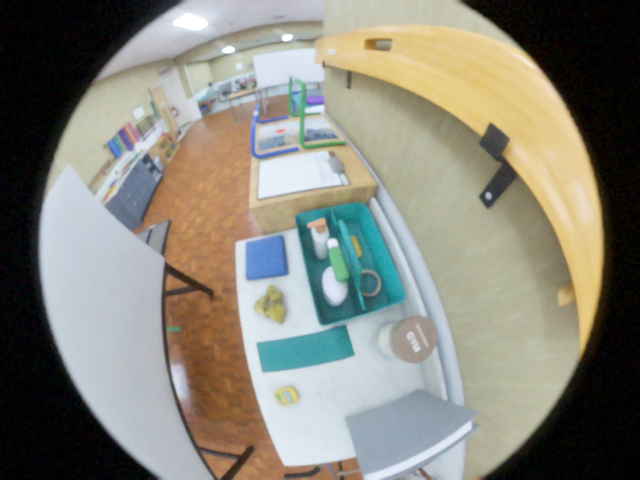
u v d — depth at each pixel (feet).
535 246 0.379
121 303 1.266
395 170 1.559
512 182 0.455
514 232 0.513
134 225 5.811
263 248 2.008
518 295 0.494
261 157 2.115
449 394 0.966
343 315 1.706
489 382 0.565
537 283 0.364
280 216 1.969
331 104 2.608
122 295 1.332
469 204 0.815
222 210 6.171
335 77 1.971
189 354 3.636
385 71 0.711
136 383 0.871
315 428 1.107
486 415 0.431
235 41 7.075
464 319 0.963
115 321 1.030
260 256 1.958
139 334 1.429
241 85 9.288
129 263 1.639
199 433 2.210
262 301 1.598
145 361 1.292
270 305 1.622
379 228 1.991
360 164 2.050
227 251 5.313
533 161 0.203
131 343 1.181
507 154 0.304
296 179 1.882
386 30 0.440
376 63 0.736
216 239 5.541
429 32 0.240
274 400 1.267
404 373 1.375
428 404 0.877
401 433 0.644
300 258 2.023
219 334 4.054
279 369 1.439
